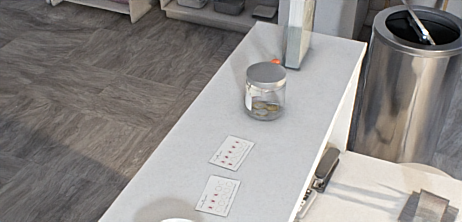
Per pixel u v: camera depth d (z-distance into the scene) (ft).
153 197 3.046
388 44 6.875
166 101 9.868
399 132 7.467
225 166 3.242
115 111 9.621
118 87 10.202
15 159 8.619
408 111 7.227
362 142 8.006
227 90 3.867
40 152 8.754
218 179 3.156
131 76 10.495
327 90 3.877
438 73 6.845
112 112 9.598
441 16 7.387
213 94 3.827
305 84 3.934
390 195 4.680
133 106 9.741
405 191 4.720
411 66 6.825
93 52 11.176
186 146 3.389
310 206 4.573
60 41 11.513
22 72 10.572
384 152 7.764
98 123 9.351
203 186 3.117
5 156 8.673
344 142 5.018
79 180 8.263
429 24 7.652
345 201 4.621
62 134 9.112
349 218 4.472
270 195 3.066
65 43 11.450
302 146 3.398
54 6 12.778
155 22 12.206
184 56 11.084
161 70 10.669
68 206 7.847
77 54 11.110
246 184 3.133
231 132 3.500
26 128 9.229
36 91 10.078
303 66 4.123
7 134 9.100
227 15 11.807
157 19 12.318
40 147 8.850
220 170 3.222
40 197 7.981
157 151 3.350
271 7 11.835
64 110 9.631
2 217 7.673
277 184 3.135
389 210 4.545
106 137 9.061
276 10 11.817
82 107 9.705
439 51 6.631
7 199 7.944
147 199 3.034
